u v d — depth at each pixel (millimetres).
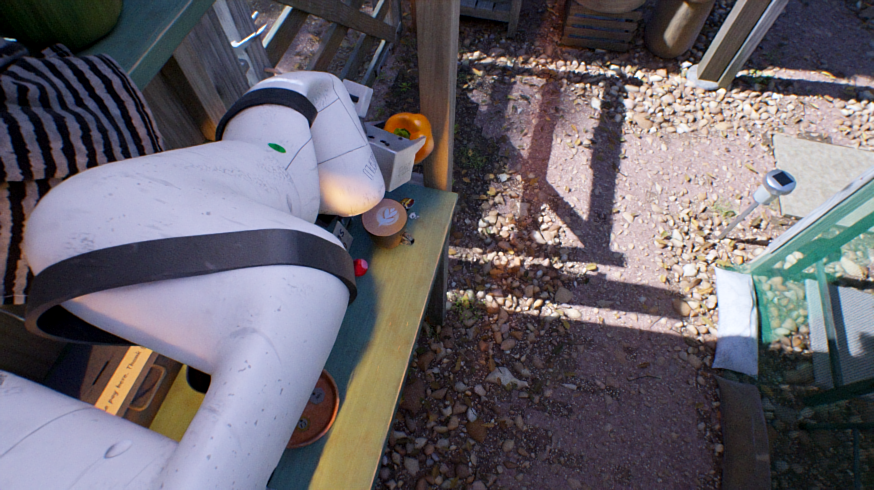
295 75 373
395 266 847
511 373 1600
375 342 777
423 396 1555
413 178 971
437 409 1546
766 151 2058
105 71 493
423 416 1530
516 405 1542
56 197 194
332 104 425
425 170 895
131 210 191
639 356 1611
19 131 412
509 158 2051
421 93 726
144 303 187
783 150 2046
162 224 190
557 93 2250
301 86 362
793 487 1311
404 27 2516
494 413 1531
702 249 1823
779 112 2187
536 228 1891
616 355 1609
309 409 720
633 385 1563
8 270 426
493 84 2272
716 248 1839
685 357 1603
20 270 434
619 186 1971
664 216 1899
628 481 1421
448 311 1716
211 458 160
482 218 1882
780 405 1537
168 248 184
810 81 2272
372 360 762
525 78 2303
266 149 295
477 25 2519
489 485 1419
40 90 438
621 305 1705
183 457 160
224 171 243
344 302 228
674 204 1938
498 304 1722
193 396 736
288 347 184
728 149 2050
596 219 1890
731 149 2065
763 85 2248
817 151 2043
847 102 2213
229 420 166
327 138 427
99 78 487
